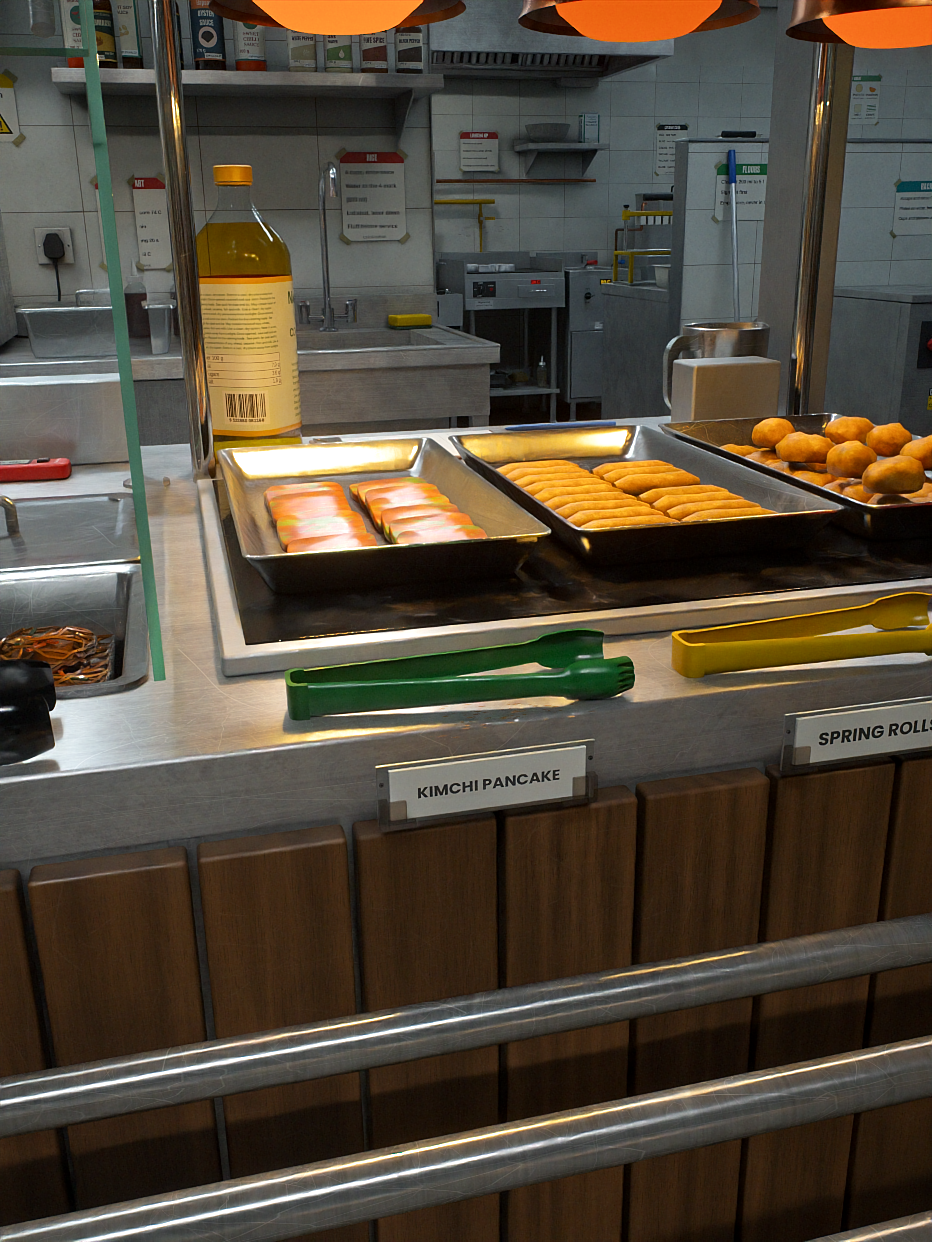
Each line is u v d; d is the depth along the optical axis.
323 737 0.590
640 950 0.657
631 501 0.917
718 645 0.657
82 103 2.784
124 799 0.568
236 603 0.760
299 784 0.590
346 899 0.596
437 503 0.911
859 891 0.683
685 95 7.244
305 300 3.022
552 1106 0.675
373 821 0.601
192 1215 0.429
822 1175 0.753
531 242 7.289
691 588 0.772
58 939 0.561
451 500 0.996
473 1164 0.453
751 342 1.414
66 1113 0.493
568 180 7.166
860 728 0.635
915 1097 0.502
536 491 0.980
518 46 5.847
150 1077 0.502
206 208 2.928
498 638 0.706
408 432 1.468
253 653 0.671
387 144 2.990
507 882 0.619
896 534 0.869
